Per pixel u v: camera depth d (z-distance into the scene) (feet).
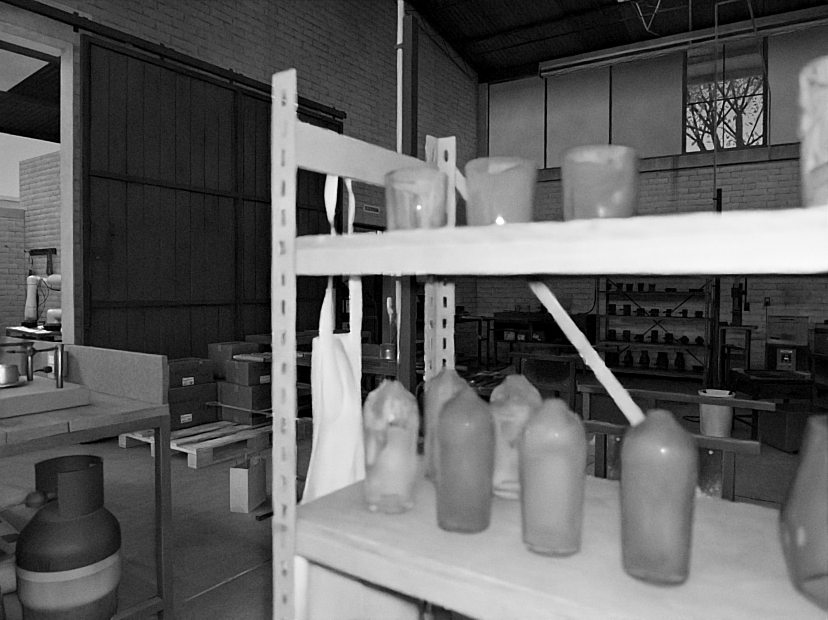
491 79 33.219
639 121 29.104
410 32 6.603
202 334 18.527
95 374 7.669
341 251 2.333
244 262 19.783
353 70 24.712
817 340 22.967
